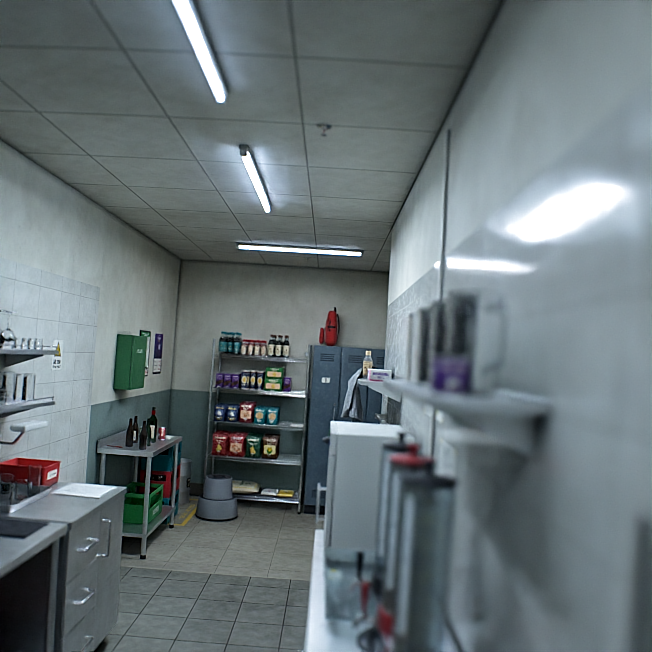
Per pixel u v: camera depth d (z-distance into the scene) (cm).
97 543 294.2
